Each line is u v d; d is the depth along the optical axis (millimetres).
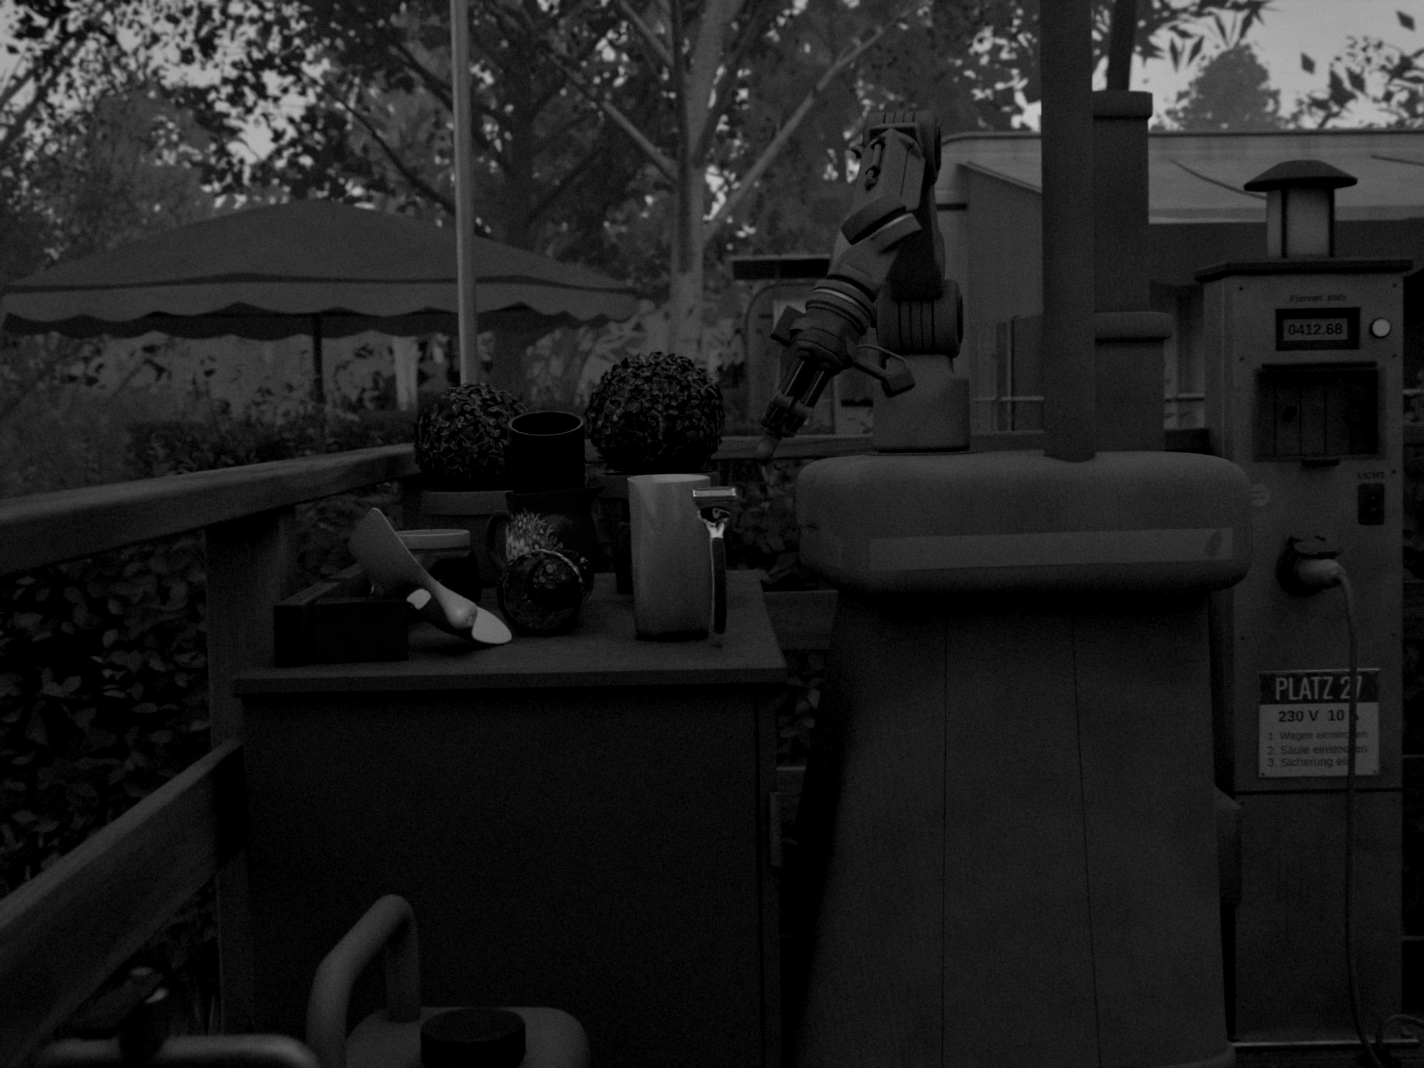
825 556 2004
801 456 2834
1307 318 2708
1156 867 2029
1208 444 2837
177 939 4535
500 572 2081
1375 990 2759
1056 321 1940
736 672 1552
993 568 1924
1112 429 2057
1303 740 2732
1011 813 1996
